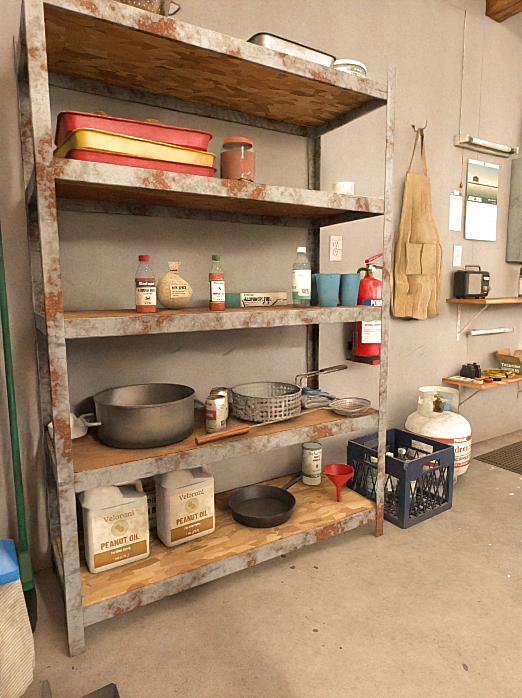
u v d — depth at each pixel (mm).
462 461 2112
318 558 1601
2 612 1042
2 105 1354
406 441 2134
